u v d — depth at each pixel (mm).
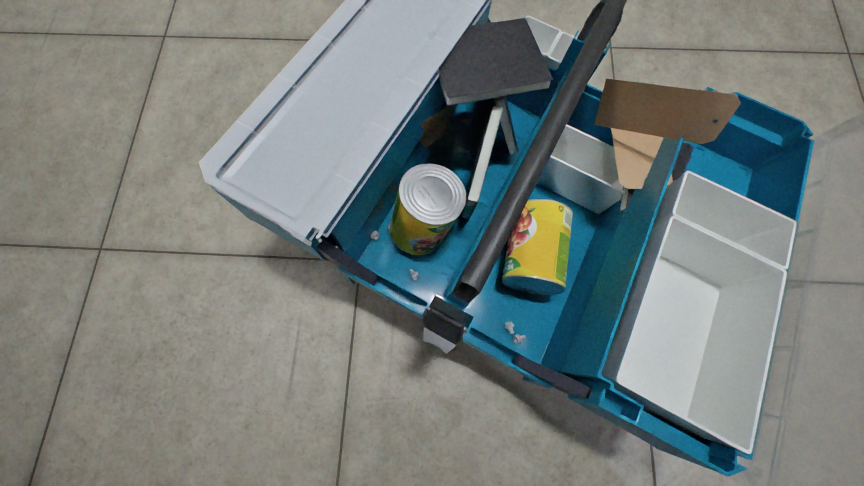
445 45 363
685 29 582
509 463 423
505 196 245
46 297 488
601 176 490
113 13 617
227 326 472
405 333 465
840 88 547
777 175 390
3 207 524
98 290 489
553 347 404
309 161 320
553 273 377
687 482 414
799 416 430
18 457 436
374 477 422
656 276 379
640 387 341
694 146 440
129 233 509
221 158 307
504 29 388
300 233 289
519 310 436
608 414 296
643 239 325
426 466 424
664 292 374
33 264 500
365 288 481
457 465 424
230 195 296
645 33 582
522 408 438
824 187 505
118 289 488
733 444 269
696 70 561
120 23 610
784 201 362
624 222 389
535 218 400
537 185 494
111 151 545
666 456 421
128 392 453
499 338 424
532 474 419
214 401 448
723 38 576
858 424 426
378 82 353
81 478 428
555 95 426
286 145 324
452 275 445
